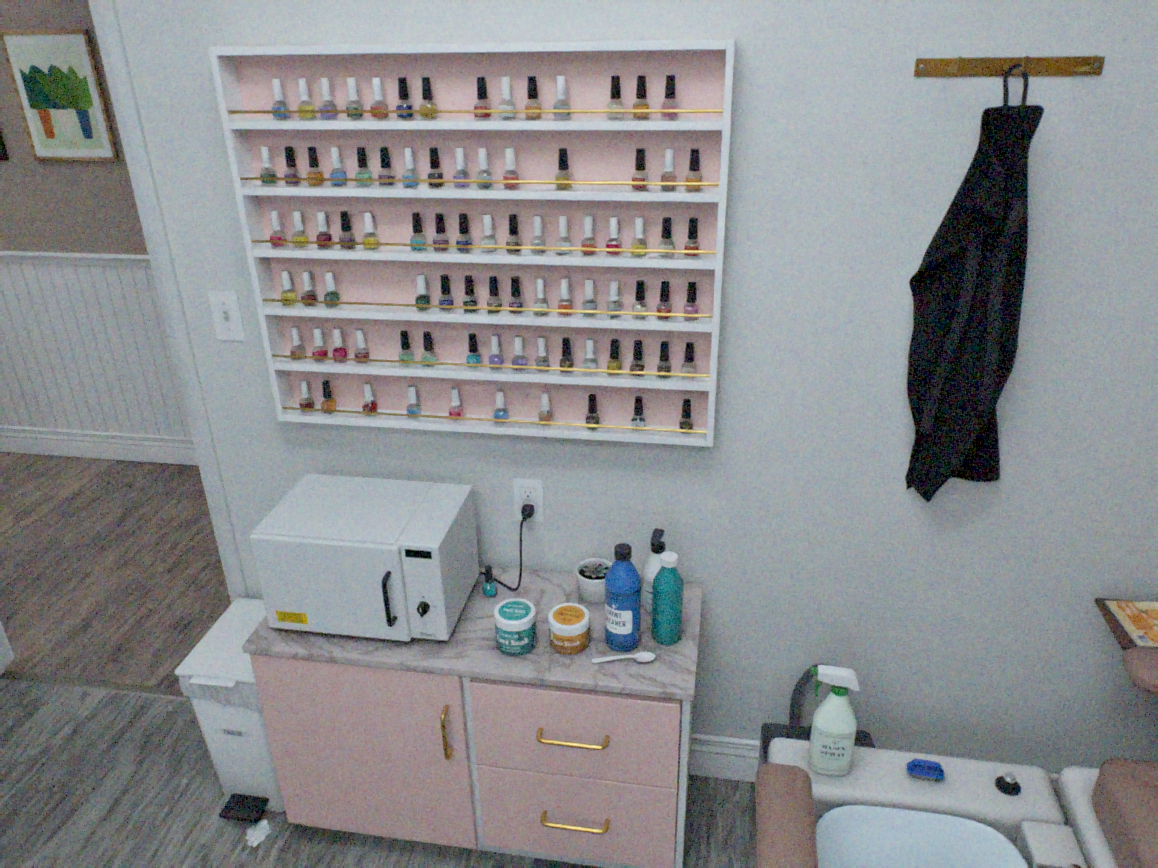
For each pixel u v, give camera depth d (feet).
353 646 6.097
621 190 5.403
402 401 6.465
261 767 7.080
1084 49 4.791
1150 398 5.554
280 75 5.571
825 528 6.359
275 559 5.935
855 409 5.922
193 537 11.174
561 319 5.763
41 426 13.143
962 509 6.109
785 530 6.422
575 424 6.087
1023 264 5.015
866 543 6.355
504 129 5.288
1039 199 5.158
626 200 5.348
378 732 6.292
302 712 6.336
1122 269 5.249
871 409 5.903
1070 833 5.489
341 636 6.196
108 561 10.724
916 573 6.393
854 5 4.886
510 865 6.836
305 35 5.465
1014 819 5.635
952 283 5.175
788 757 6.082
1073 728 6.751
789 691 7.064
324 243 5.814
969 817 5.682
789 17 4.967
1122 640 5.565
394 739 6.295
